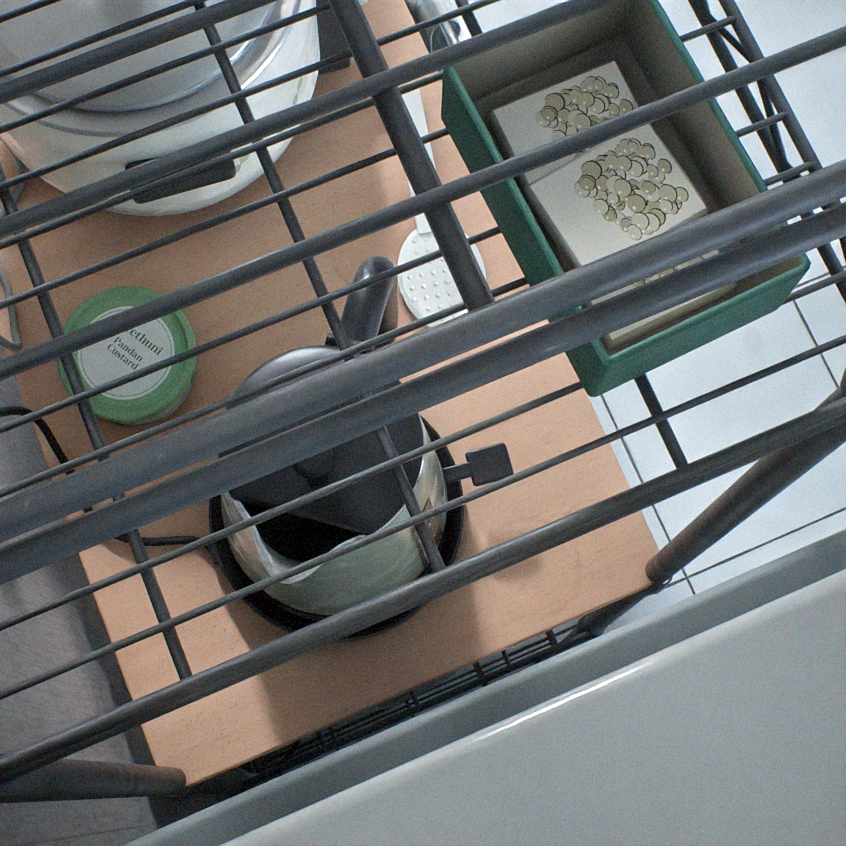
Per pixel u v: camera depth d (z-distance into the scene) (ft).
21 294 1.682
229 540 3.070
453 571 1.606
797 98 6.555
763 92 1.794
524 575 3.286
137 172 0.732
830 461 6.127
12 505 0.688
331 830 1.185
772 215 0.732
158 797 3.487
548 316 0.723
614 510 1.630
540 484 3.340
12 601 2.752
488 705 2.051
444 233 0.738
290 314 1.680
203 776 3.166
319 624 1.589
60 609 3.204
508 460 3.217
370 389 0.712
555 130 1.696
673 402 6.186
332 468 2.594
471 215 3.508
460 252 0.734
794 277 1.553
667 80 1.685
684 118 1.687
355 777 2.024
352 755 2.033
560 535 1.625
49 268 3.462
